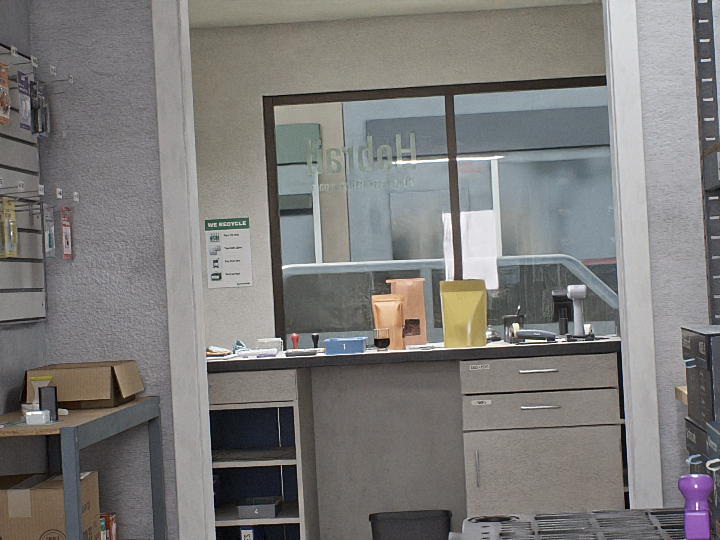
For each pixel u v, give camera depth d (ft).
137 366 14.318
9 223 12.211
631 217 13.961
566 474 19.029
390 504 20.844
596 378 19.009
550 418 19.045
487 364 19.099
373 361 19.099
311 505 20.137
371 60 25.860
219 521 19.420
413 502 20.823
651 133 14.004
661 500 13.933
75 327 14.359
